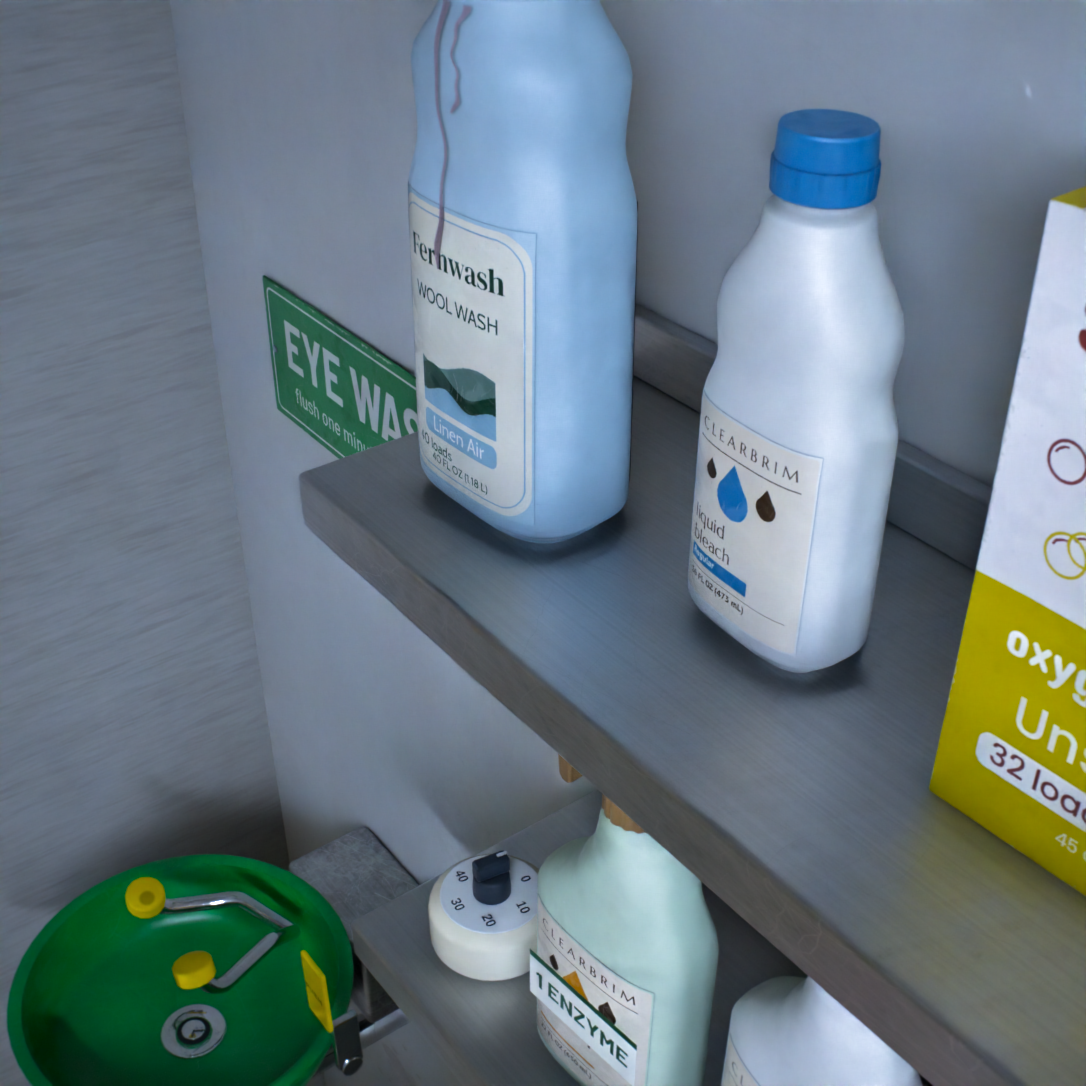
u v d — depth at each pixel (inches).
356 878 50.35
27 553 48.00
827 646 19.90
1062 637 15.79
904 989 15.81
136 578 51.32
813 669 20.12
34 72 40.70
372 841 51.90
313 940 49.92
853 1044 20.96
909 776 18.73
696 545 20.90
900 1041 16.16
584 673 20.59
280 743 58.32
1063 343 14.41
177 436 49.67
